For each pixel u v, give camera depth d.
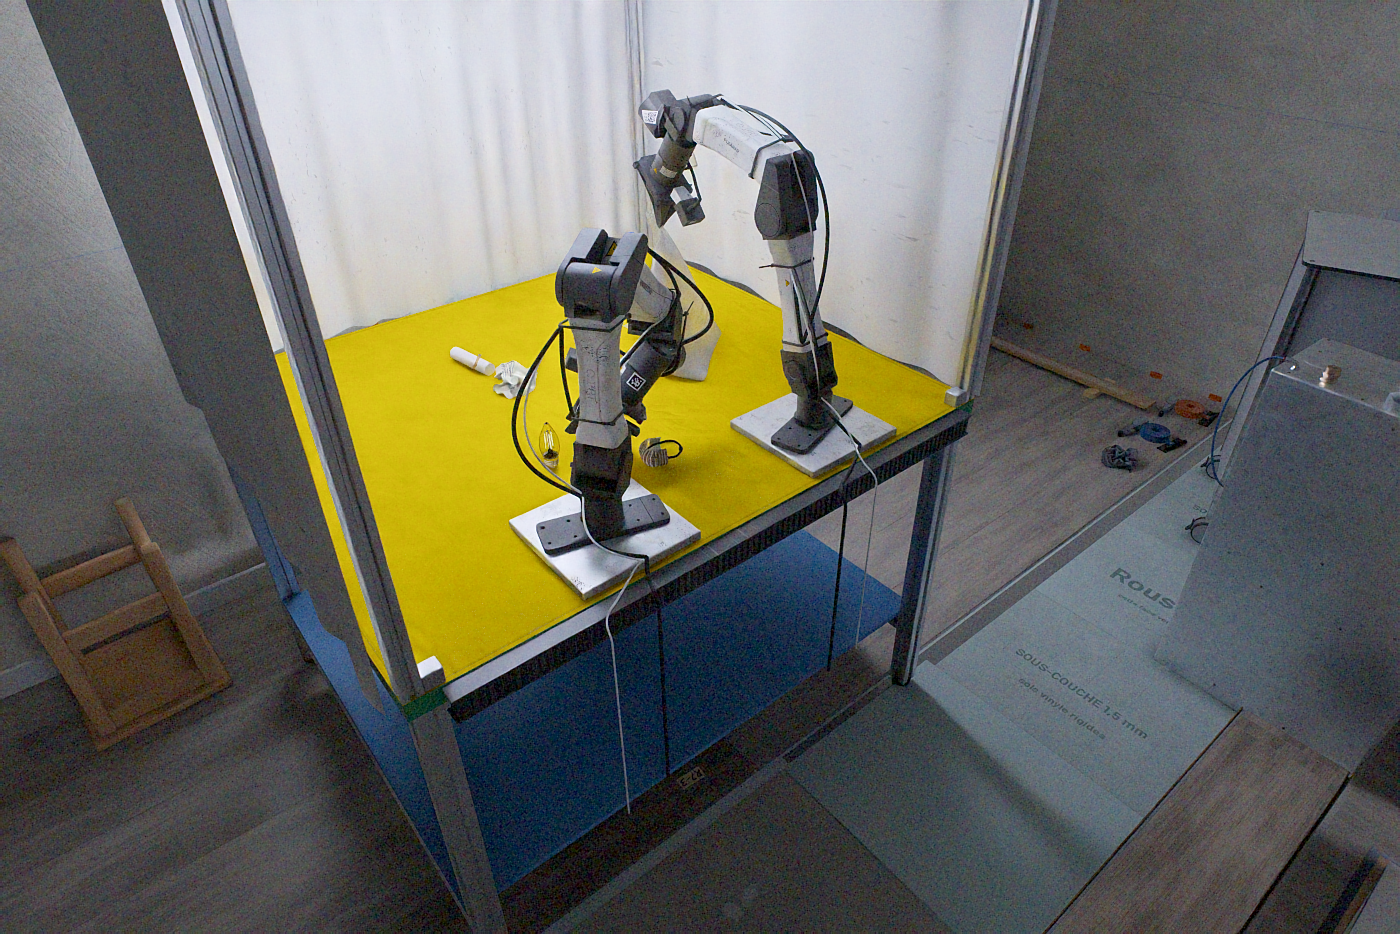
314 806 1.863
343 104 1.745
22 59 1.644
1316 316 2.113
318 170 1.776
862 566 2.482
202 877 1.734
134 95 0.821
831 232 1.846
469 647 1.154
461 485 1.457
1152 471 2.853
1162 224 3.148
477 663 1.130
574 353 1.399
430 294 2.031
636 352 1.406
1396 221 2.285
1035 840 1.780
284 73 1.659
